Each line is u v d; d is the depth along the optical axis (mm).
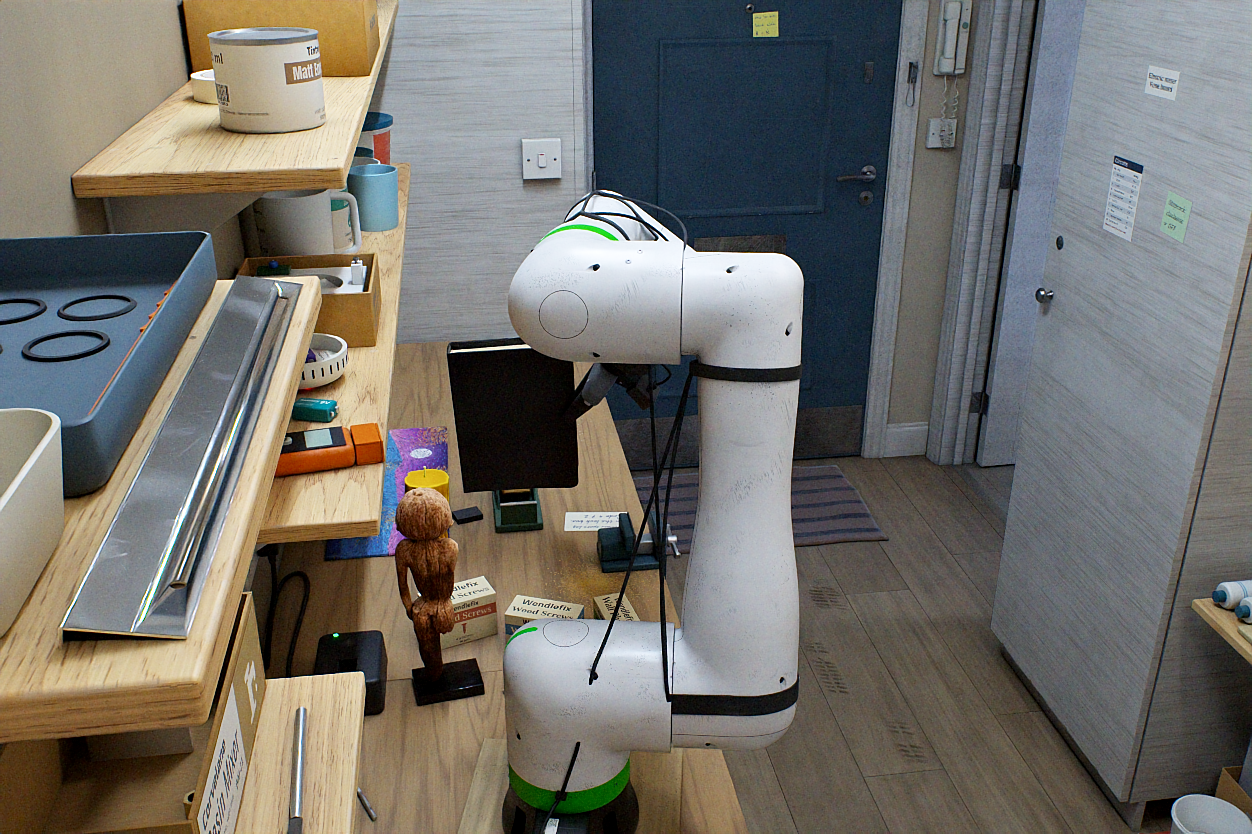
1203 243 2064
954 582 3376
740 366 1145
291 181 988
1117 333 2353
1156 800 2574
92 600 411
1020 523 2822
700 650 1200
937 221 3795
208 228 1082
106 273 751
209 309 717
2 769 697
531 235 2730
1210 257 2047
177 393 575
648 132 3544
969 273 3773
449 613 1515
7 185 827
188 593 426
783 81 3539
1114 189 2331
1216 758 2437
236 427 554
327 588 1803
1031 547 2774
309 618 1729
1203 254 2066
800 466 4048
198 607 422
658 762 1420
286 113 1112
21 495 407
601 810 1264
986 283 3796
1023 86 3551
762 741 1215
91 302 717
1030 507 2766
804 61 3524
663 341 1145
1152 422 2251
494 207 2690
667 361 1174
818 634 3144
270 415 574
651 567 1847
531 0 2519
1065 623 2634
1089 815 2533
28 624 413
